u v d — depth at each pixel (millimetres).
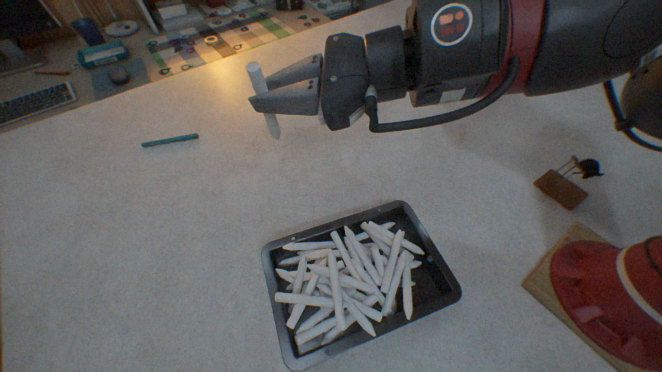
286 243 432
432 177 586
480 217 527
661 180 586
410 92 234
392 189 566
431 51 154
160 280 450
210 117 699
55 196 549
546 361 387
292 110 231
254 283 449
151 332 405
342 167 601
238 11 1285
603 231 511
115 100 738
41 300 430
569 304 413
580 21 148
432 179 583
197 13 1217
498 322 416
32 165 598
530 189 569
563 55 159
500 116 710
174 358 385
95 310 422
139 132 663
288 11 1292
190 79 801
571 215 531
